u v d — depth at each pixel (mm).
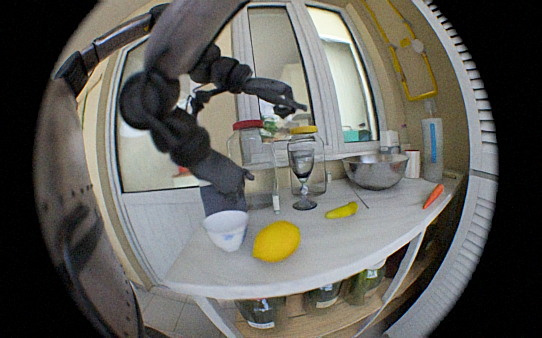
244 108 638
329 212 229
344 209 245
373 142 690
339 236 218
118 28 92
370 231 203
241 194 263
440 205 158
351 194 396
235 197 239
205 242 250
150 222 720
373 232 197
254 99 660
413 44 253
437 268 227
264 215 357
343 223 256
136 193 680
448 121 262
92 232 66
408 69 427
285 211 365
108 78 499
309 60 645
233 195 229
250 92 246
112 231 575
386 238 167
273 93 232
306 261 178
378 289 302
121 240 620
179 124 138
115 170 649
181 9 61
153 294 642
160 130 118
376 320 282
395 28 333
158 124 112
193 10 67
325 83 640
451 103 205
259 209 400
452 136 253
